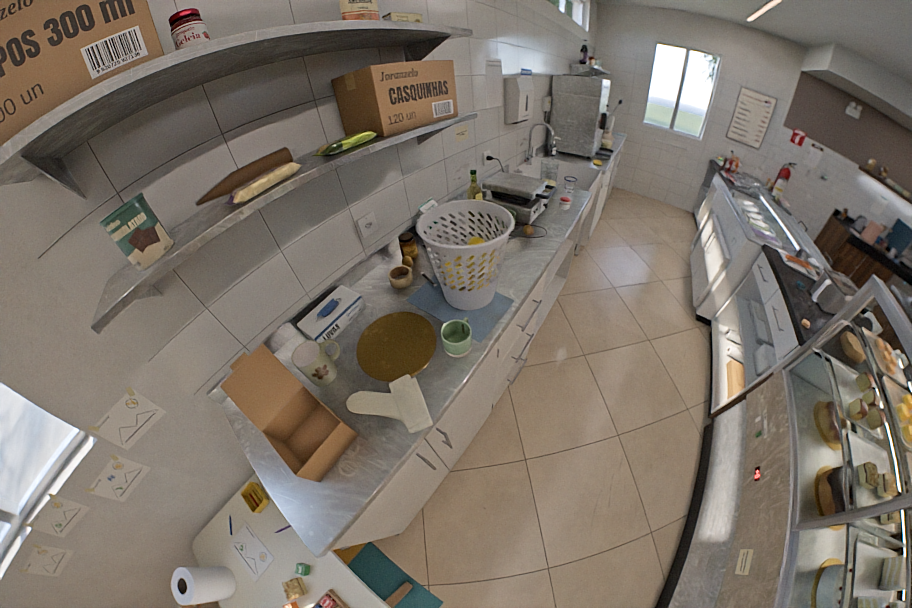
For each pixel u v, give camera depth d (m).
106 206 0.293
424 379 0.737
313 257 0.866
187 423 0.608
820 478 0.351
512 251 1.116
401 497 0.742
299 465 0.542
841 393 0.379
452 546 1.018
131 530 0.400
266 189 0.453
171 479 0.563
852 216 1.229
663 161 2.918
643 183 3.326
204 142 0.434
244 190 0.408
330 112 0.674
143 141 0.312
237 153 0.517
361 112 0.625
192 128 0.393
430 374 0.747
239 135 0.498
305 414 0.656
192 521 0.643
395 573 0.924
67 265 0.244
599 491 1.110
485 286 0.828
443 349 0.803
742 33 1.176
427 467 0.832
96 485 0.315
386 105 0.591
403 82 0.587
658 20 1.708
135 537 0.409
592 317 1.930
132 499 0.423
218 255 0.584
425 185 1.189
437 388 0.714
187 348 0.573
